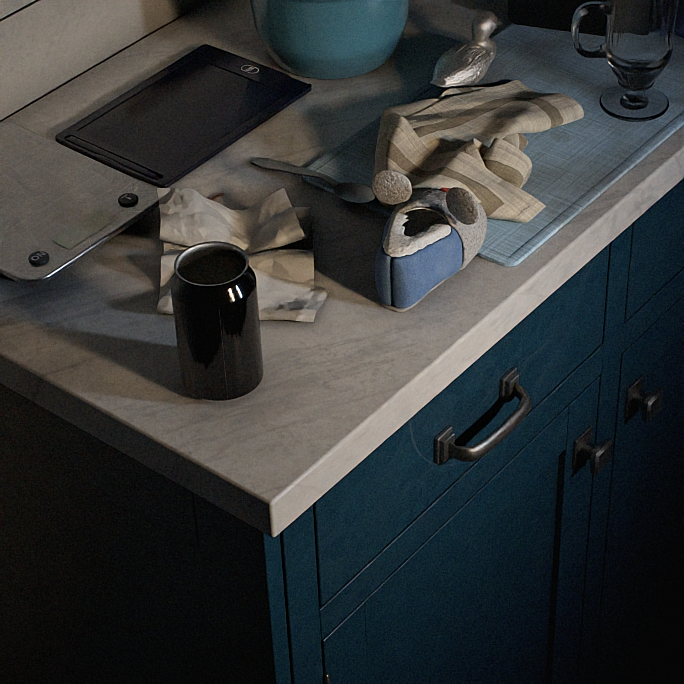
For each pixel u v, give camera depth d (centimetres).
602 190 160.7
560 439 177.2
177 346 138.7
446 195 147.7
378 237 156.7
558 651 199.8
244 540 140.2
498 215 156.3
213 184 164.1
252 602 144.5
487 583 178.5
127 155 167.5
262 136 170.2
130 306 150.2
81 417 142.7
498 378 160.5
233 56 181.3
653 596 220.8
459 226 148.8
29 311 150.1
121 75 180.0
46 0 173.1
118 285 152.5
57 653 177.8
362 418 138.1
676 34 181.8
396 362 143.3
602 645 210.8
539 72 177.1
